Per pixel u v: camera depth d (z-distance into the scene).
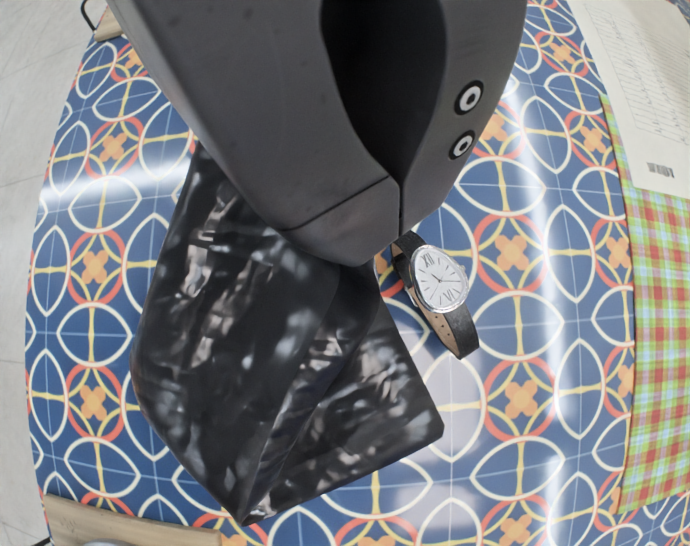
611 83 0.268
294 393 0.186
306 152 0.056
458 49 0.057
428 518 0.211
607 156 0.255
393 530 0.209
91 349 0.225
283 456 0.194
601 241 0.243
